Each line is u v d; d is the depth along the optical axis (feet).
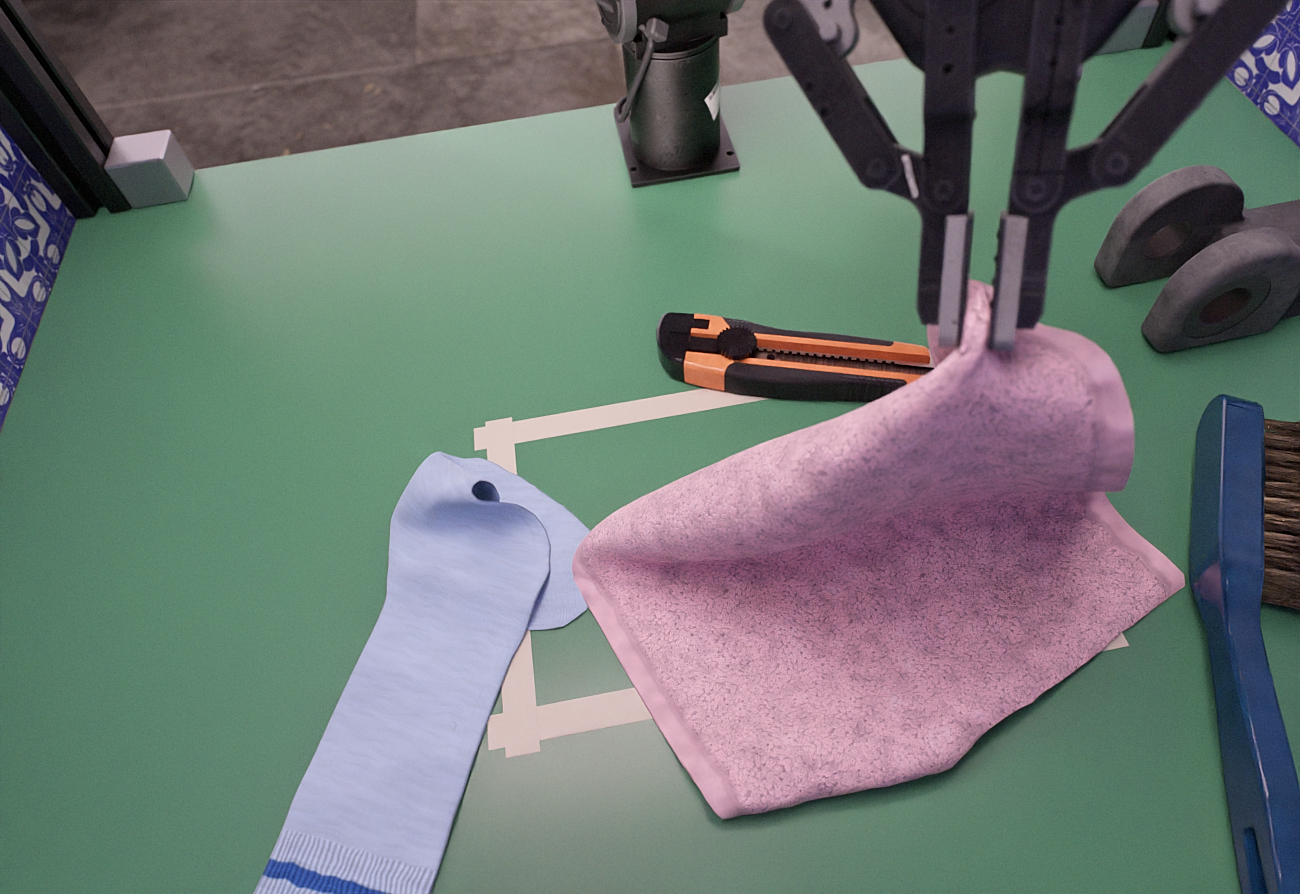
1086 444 0.867
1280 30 1.862
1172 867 1.073
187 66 8.009
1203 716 1.177
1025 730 1.181
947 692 1.166
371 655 1.297
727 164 1.930
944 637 1.248
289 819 1.164
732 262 1.762
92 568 1.428
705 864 1.108
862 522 1.062
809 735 1.147
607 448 1.505
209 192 2.012
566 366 1.623
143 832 1.176
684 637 1.278
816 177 1.906
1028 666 1.190
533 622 1.313
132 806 1.197
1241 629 1.157
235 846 1.158
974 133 1.964
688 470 1.467
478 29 8.270
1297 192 1.783
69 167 1.905
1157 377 1.522
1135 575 1.277
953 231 0.758
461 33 8.233
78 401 1.650
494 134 2.077
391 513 1.454
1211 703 1.187
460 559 1.356
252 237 1.905
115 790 1.212
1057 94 0.678
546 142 2.045
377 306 1.751
